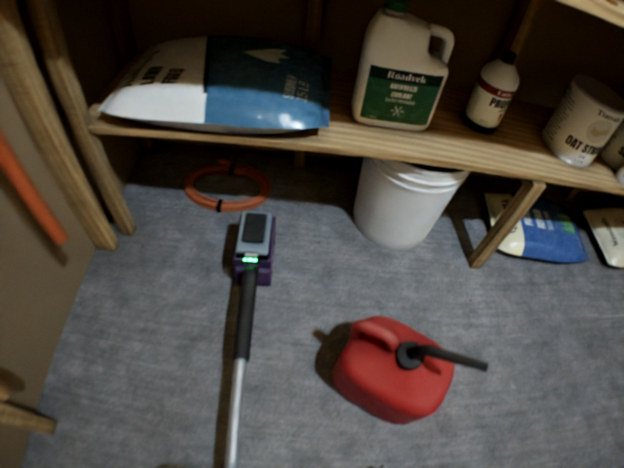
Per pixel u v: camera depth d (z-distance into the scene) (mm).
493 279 1089
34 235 697
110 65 941
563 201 1379
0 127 553
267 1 913
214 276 993
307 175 1292
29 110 595
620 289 1107
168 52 779
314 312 960
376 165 921
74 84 647
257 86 711
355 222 1166
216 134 752
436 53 749
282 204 1192
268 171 1283
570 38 918
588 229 1289
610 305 1057
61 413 680
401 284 1046
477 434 774
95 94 891
